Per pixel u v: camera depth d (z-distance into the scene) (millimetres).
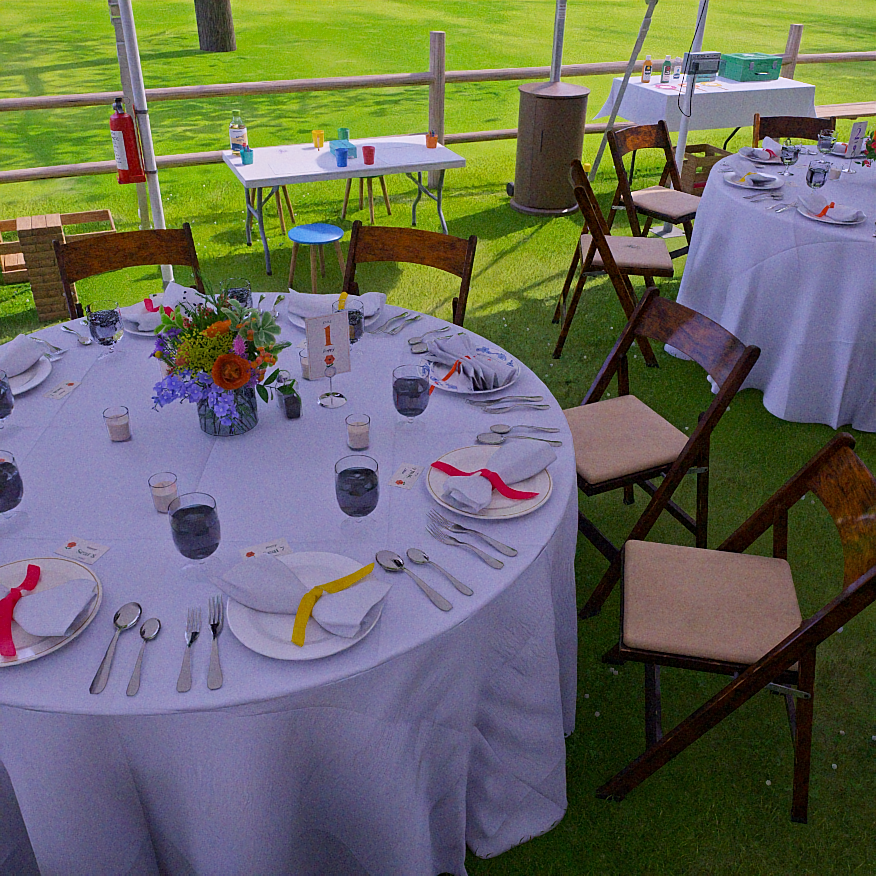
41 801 1296
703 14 4681
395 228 2981
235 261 4791
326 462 1758
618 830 1899
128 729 1242
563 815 1923
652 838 1884
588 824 1910
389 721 1368
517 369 2077
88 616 1342
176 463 1744
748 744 2093
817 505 2949
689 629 1786
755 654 1732
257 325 1719
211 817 1309
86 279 4532
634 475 2311
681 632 1779
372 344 2224
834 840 1884
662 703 2205
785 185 3585
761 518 1985
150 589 1428
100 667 1272
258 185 4304
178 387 1674
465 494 1570
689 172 5979
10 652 1268
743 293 3420
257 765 1290
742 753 2078
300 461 1759
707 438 2294
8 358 2022
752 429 3369
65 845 1338
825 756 2074
